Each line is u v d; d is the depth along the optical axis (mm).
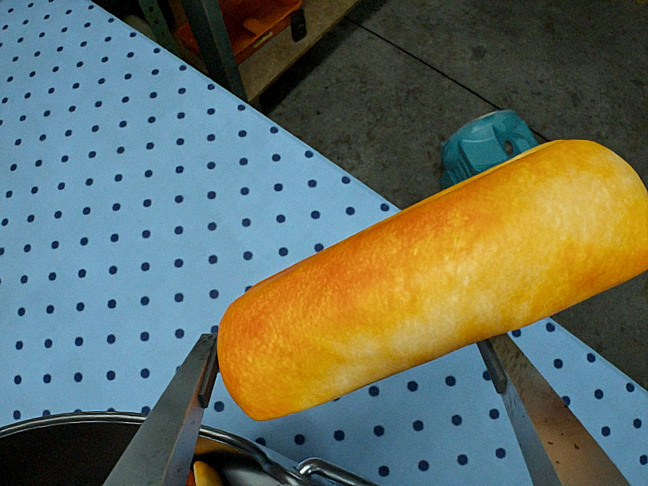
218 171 476
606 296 1262
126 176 479
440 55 1568
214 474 346
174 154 486
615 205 110
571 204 112
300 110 1505
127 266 444
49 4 580
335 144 1457
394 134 1463
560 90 1508
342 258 136
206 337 169
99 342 419
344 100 1513
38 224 464
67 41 552
